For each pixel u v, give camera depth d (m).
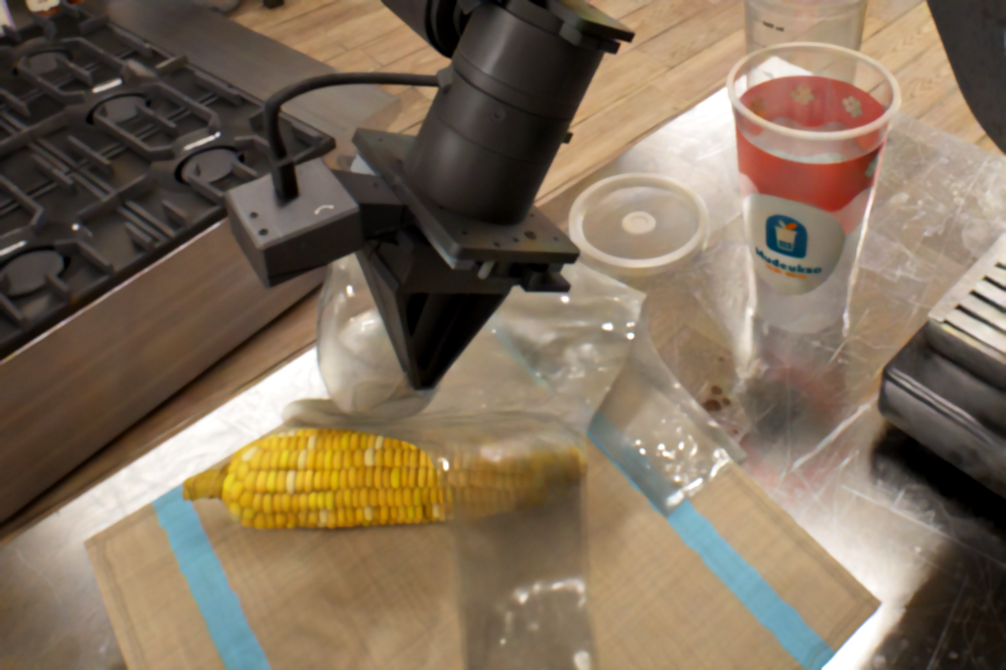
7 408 1.306
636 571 0.465
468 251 0.389
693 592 0.455
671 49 2.410
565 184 1.966
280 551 0.481
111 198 1.511
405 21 0.472
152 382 1.487
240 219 0.378
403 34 2.538
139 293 1.426
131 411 1.470
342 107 1.742
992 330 0.495
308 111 1.736
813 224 0.533
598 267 0.647
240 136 1.705
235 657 0.438
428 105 2.240
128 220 1.503
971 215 0.675
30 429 1.342
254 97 1.786
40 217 1.479
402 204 0.410
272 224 0.374
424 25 0.449
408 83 0.425
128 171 1.614
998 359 0.481
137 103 1.741
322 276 1.723
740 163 0.551
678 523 0.485
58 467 1.393
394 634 0.444
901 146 0.747
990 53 0.196
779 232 0.544
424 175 0.420
